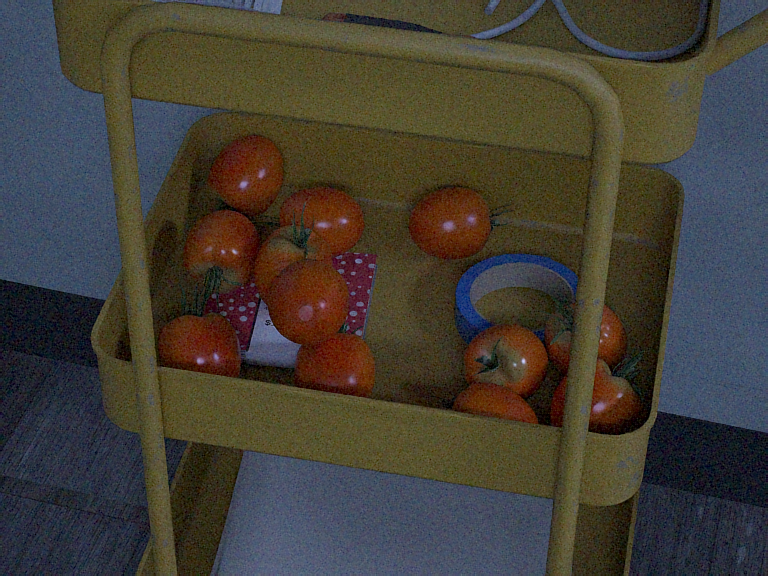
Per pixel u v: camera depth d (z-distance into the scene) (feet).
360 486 5.292
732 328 5.486
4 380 6.331
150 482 4.341
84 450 6.082
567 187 4.853
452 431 4.113
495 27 3.894
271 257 4.460
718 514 5.895
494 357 4.307
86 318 6.231
